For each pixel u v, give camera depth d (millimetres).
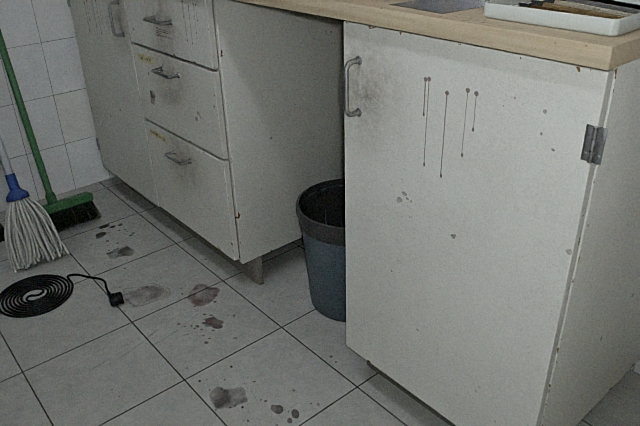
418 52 933
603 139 747
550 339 917
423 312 1133
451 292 1055
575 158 785
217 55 1441
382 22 951
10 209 1862
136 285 1809
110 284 1817
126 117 1996
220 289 1780
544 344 930
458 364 1104
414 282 1124
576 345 987
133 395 1405
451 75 899
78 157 2389
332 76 1693
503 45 796
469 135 910
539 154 826
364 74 1044
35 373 1477
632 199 921
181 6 1463
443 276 1058
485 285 986
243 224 1667
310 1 1067
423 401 1226
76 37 2124
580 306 932
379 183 1109
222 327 1622
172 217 2159
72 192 2401
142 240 2047
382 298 1219
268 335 1588
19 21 2074
